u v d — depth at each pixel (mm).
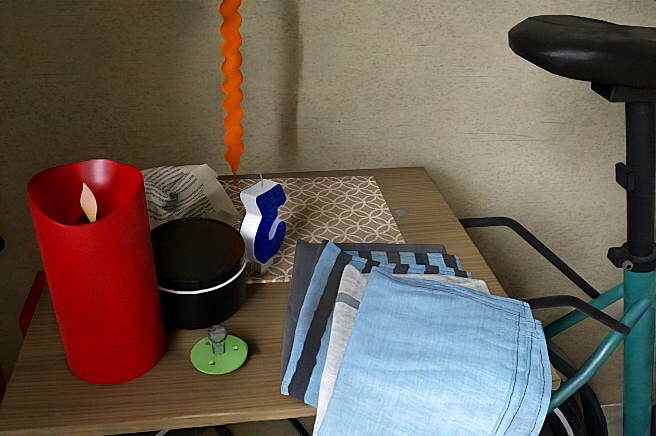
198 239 533
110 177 453
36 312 534
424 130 925
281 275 586
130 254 424
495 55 883
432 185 758
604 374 1260
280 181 751
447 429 454
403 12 833
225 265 507
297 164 921
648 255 669
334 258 592
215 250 522
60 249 405
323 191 734
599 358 700
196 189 679
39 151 851
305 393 455
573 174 1004
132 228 419
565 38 507
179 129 866
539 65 527
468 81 896
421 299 537
